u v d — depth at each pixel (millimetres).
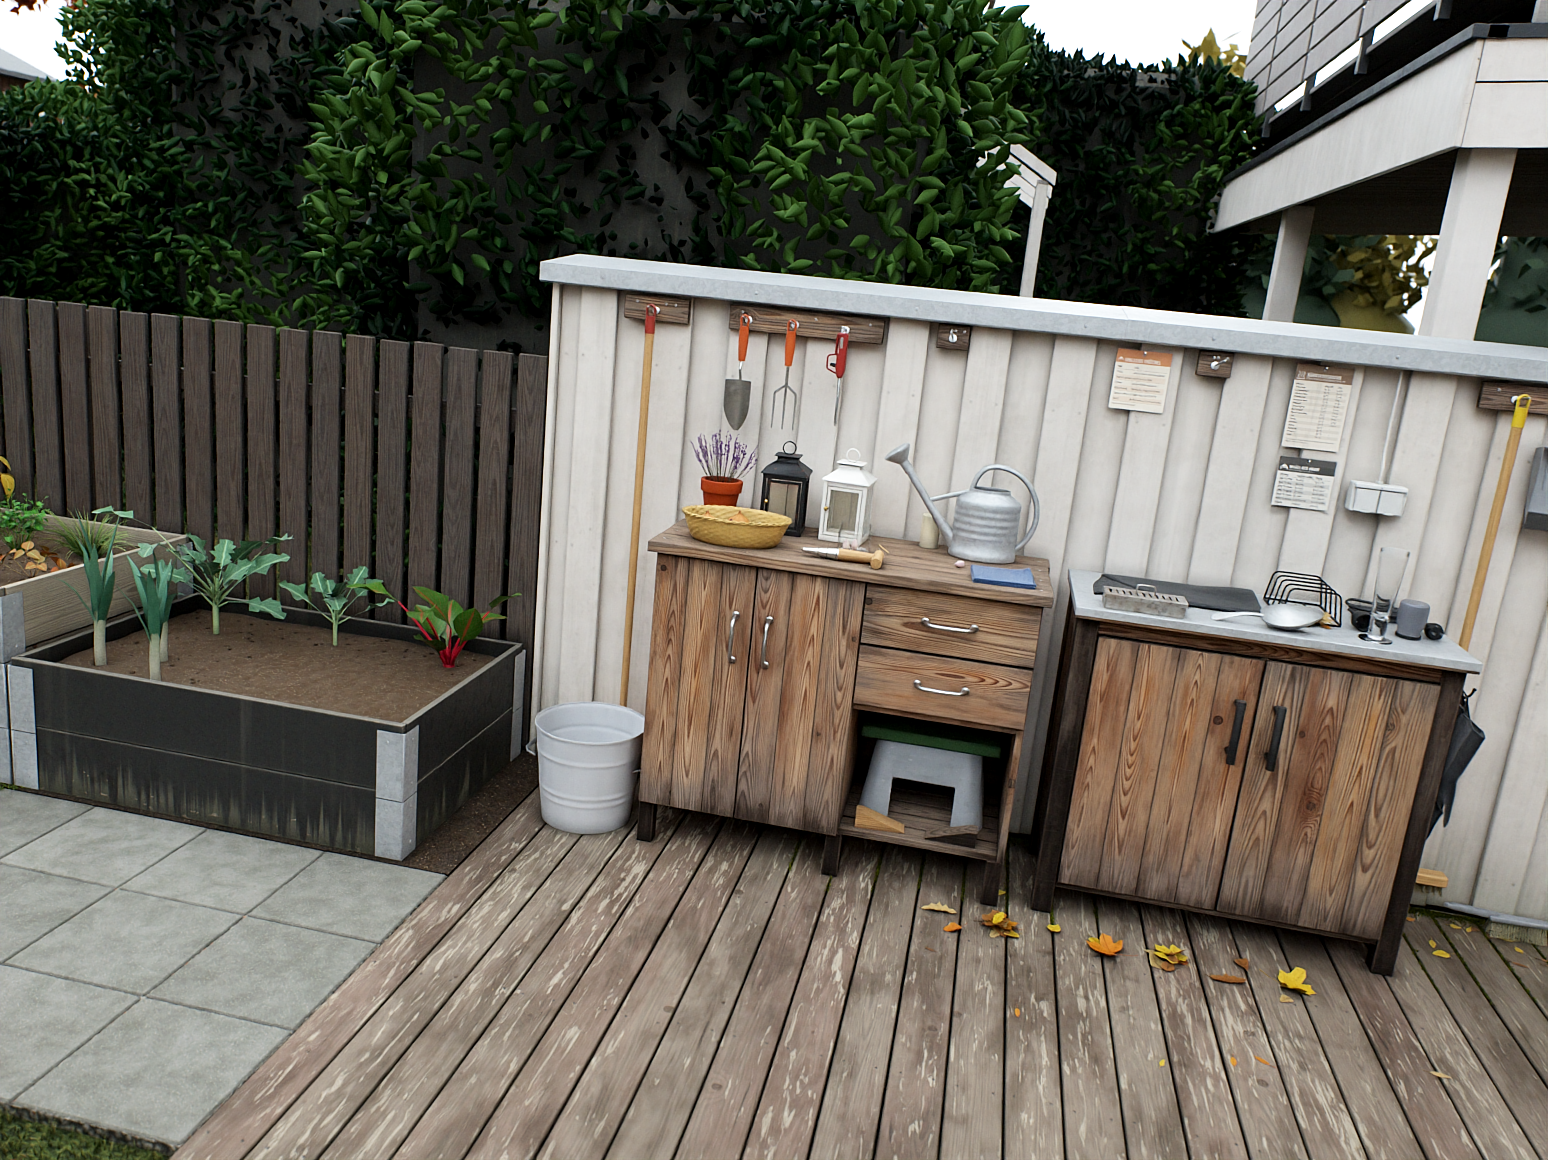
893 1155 2308
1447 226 3521
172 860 3119
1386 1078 2702
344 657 3769
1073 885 3259
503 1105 2339
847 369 3539
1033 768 3685
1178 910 3374
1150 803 3146
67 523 4136
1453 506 3284
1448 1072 2745
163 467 4056
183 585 4064
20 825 3220
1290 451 3339
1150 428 3380
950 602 3114
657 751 3377
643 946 2934
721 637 3264
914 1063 2590
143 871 3061
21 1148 2153
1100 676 3101
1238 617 3102
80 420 4082
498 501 3833
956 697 3166
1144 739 3113
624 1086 2429
